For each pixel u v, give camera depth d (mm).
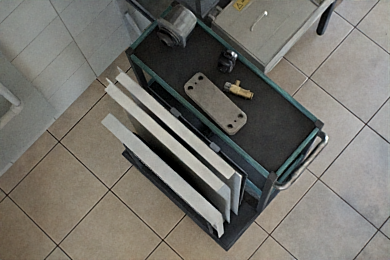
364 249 2333
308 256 2338
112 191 2441
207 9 1809
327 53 2536
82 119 2521
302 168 1646
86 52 2321
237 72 1691
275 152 1629
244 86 1680
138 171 2454
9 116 2027
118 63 2574
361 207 2373
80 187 2450
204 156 1510
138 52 1721
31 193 2455
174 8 1640
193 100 1675
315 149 1658
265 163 1623
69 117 2526
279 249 2350
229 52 1665
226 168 1499
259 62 1776
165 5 2185
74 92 2483
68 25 2076
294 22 1798
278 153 1628
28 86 2082
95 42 2323
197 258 2357
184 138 1524
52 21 1979
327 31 2560
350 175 2406
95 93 2546
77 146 2494
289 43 1814
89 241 2395
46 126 2493
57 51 2139
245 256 2350
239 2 1823
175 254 2365
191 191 1722
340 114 2469
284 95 1658
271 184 1644
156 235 2387
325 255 2335
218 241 2254
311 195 2394
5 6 1728
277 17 1805
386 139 2434
